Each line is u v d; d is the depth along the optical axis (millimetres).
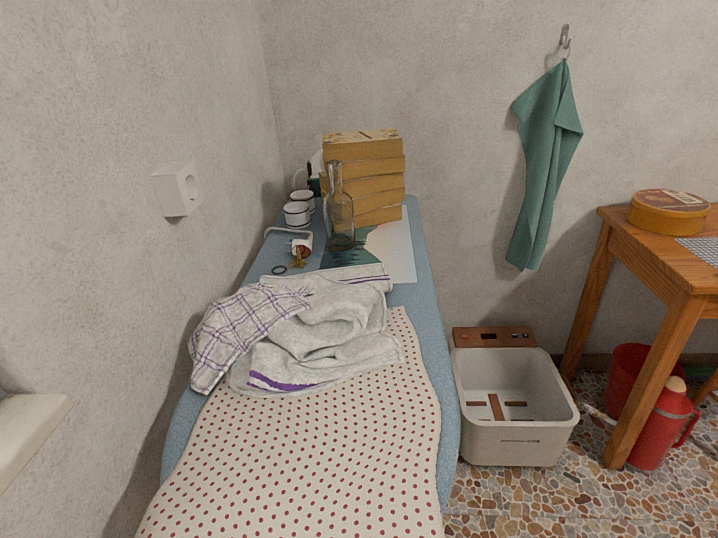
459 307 1521
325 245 865
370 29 1050
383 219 937
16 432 325
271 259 831
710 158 1172
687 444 1320
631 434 1167
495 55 1064
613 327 1527
